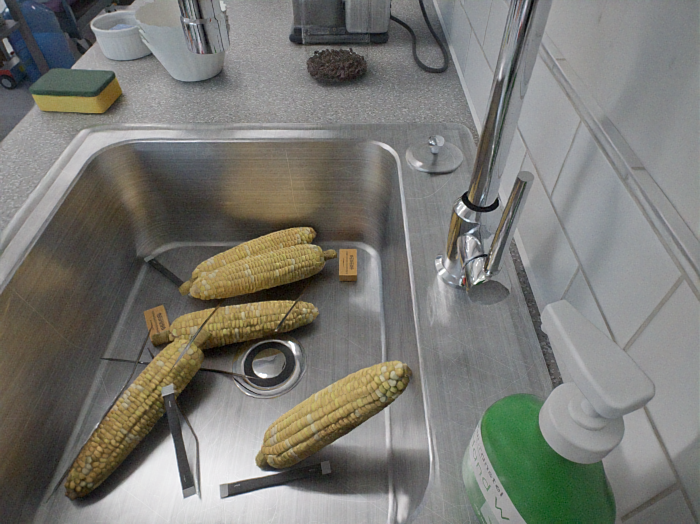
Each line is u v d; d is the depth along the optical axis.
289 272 0.601
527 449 0.217
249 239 0.692
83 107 0.620
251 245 0.625
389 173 0.583
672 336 0.237
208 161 0.600
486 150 0.325
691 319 0.223
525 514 0.221
